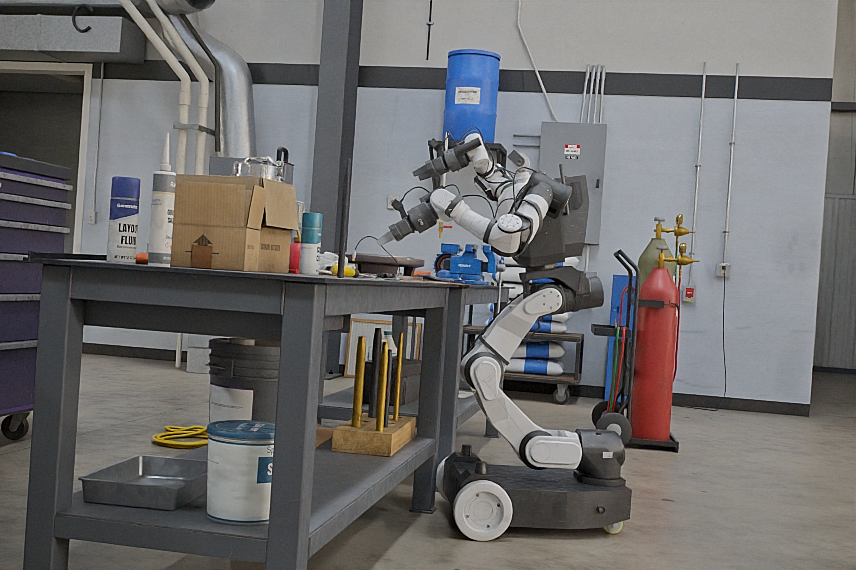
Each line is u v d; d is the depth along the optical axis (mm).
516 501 3514
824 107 7937
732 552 3523
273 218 2628
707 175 8102
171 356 8962
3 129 13178
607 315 8246
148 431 5203
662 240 6044
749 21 8048
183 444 4762
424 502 3804
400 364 3681
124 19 8620
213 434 2344
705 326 8099
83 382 7037
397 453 3427
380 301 2803
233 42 8873
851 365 13355
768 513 4214
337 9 8279
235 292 2254
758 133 8030
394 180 8590
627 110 8225
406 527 3566
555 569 3162
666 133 8165
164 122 8991
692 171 8125
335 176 8274
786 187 7987
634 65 8216
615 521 3613
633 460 5318
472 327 7920
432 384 3801
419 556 3205
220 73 8412
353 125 8644
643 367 5749
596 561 3287
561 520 3532
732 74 8070
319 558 3108
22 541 3075
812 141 7952
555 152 8182
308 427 2231
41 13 9080
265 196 2533
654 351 5721
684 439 6226
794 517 4169
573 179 3650
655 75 8173
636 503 4236
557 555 3329
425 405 3806
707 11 8110
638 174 8205
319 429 3808
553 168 8184
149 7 8767
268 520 2358
